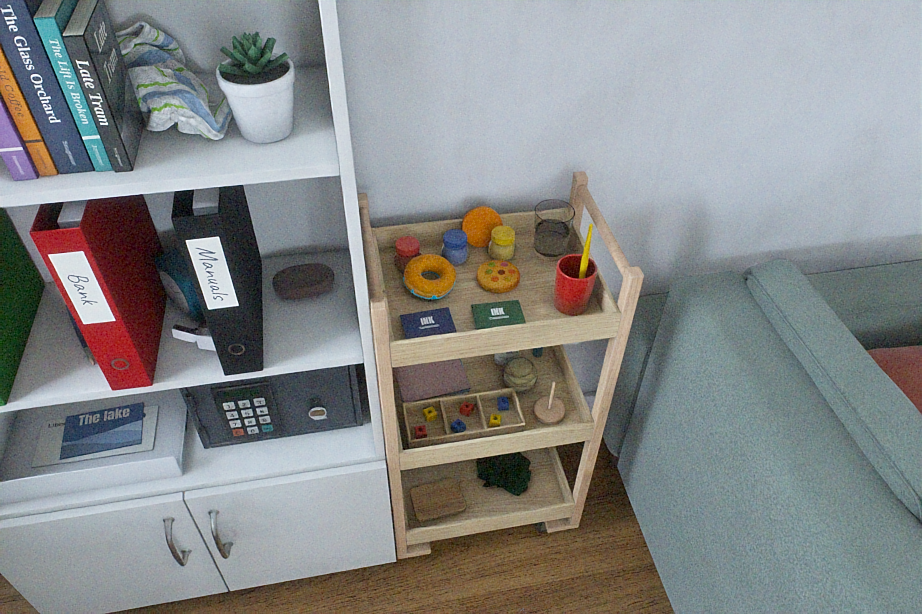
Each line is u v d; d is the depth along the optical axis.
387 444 1.332
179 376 1.150
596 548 1.756
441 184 1.366
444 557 1.733
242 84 0.898
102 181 0.886
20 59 0.791
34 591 1.434
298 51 1.101
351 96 1.205
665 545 1.472
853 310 1.529
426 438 1.408
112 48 0.882
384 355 1.159
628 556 1.743
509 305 1.260
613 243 1.226
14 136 0.844
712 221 1.577
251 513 1.390
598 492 1.869
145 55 0.993
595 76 1.269
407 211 1.395
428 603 1.652
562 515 1.666
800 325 1.169
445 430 1.441
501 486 1.713
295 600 1.652
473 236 1.380
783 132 1.441
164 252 1.311
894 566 0.911
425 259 1.299
